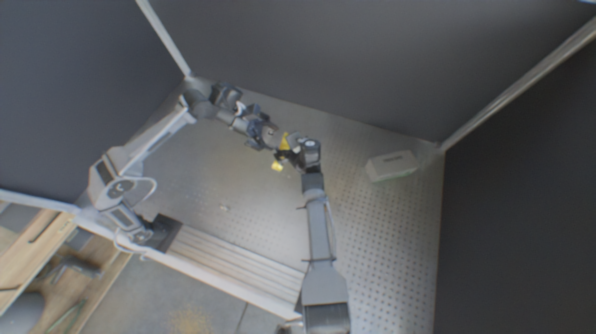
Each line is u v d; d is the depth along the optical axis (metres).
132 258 1.563
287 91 1.066
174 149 0.996
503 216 0.570
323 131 1.052
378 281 0.756
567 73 0.523
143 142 0.470
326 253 0.374
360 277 0.761
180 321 1.394
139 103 1.006
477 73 0.669
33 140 0.702
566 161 0.459
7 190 0.679
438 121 0.896
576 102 0.479
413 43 0.657
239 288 0.744
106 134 0.910
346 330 0.315
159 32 0.979
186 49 1.053
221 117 0.567
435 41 0.631
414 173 0.952
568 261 0.398
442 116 0.865
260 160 0.974
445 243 0.775
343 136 1.039
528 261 0.469
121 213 0.548
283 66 0.928
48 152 0.748
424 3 0.560
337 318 0.316
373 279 0.758
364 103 0.953
